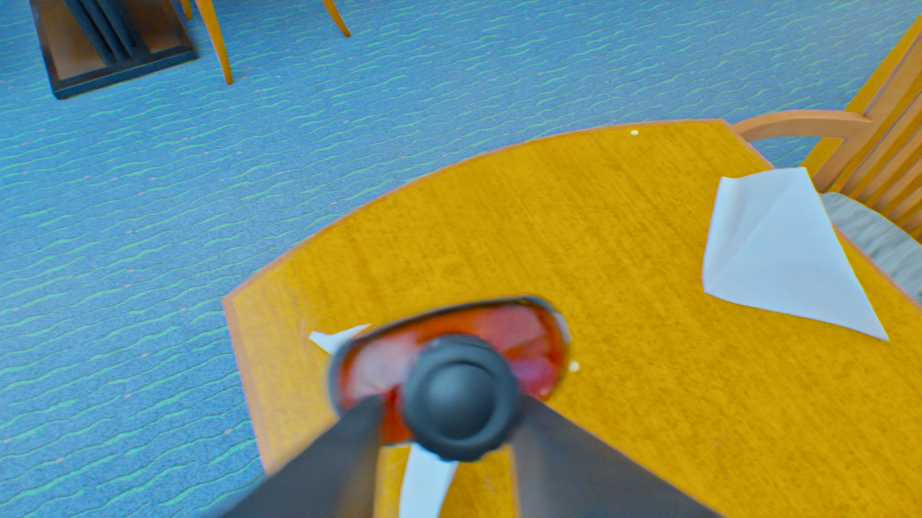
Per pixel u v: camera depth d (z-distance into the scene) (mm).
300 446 104
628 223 680
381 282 625
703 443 529
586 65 2047
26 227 1576
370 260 642
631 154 748
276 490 81
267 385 554
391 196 698
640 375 567
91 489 1185
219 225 1593
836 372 573
